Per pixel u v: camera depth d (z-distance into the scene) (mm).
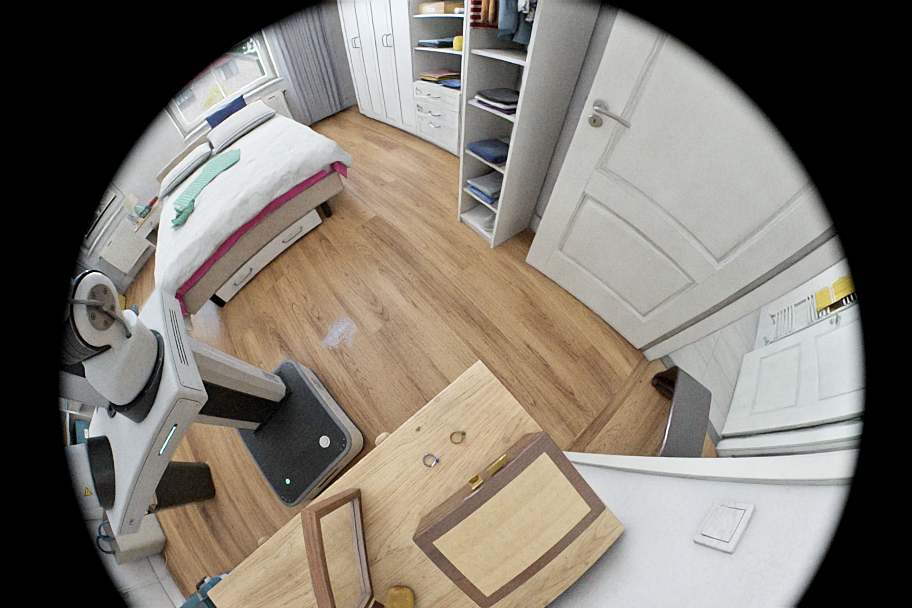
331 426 997
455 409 438
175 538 962
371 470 409
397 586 363
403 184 1656
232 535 1049
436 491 407
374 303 1409
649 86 314
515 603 361
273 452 953
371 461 413
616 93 404
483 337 1386
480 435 430
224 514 1076
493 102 678
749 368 1312
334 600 227
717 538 213
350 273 1451
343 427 1001
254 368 820
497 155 917
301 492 925
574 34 317
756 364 1244
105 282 113
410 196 1621
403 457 417
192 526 1016
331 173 1238
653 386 1370
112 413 217
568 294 1474
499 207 1185
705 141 342
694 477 355
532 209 1402
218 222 901
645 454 1275
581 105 666
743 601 109
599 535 394
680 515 323
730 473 270
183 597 818
